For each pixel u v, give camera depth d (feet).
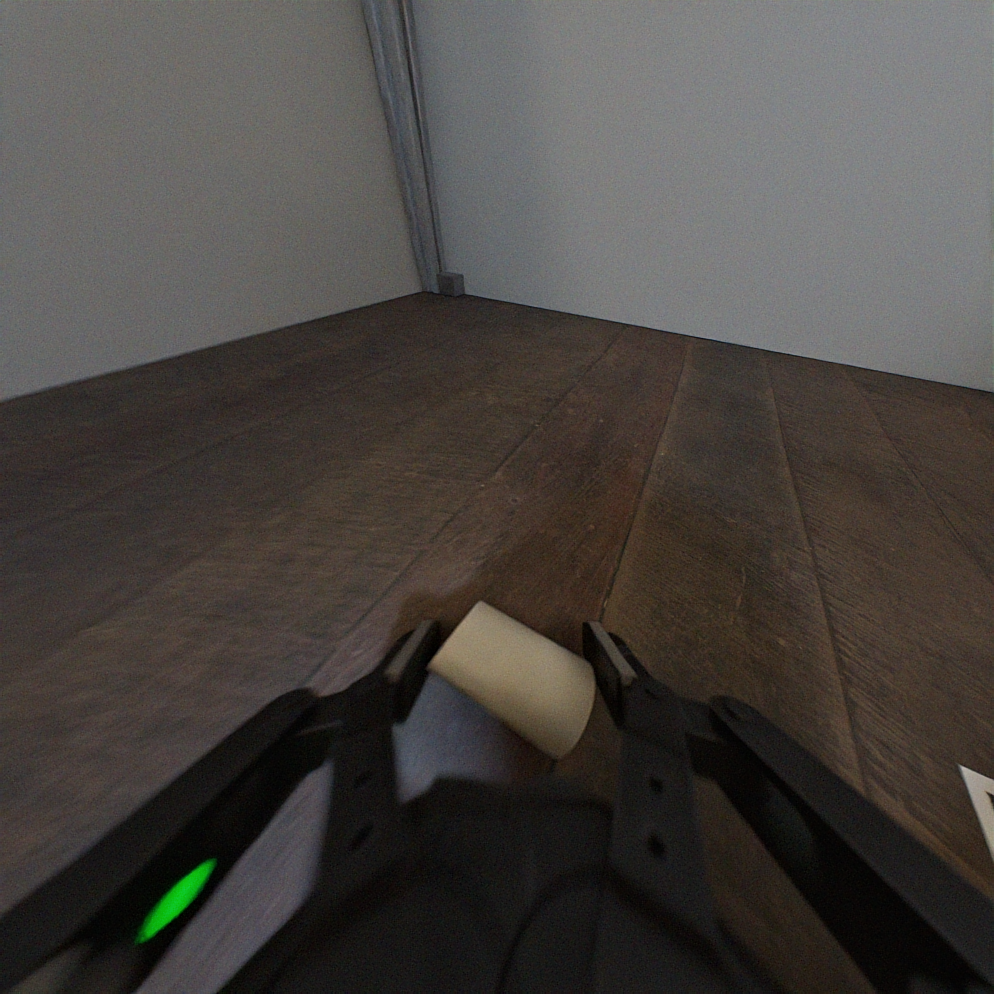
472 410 0.803
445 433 0.721
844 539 0.561
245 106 0.780
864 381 1.126
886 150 0.784
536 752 0.320
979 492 0.689
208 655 0.364
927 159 0.772
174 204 0.765
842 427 0.865
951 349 1.070
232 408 0.738
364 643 0.384
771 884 0.267
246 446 0.641
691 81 0.810
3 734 0.304
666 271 1.206
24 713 0.316
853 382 1.112
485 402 0.837
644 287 1.287
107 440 0.627
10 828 0.262
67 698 0.327
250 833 0.165
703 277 1.175
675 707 0.209
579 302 1.456
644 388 0.964
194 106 0.714
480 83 0.966
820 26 0.683
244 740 0.180
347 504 0.545
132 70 0.626
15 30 0.519
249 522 0.504
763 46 0.730
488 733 0.329
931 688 0.389
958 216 0.827
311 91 0.870
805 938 0.248
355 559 0.468
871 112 0.748
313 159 0.955
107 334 0.783
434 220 1.359
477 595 0.439
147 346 0.857
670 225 1.081
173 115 0.696
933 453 0.796
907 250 0.915
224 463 0.600
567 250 1.282
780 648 0.413
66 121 0.596
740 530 0.561
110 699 0.329
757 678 0.384
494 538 0.513
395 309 1.389
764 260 1.062
